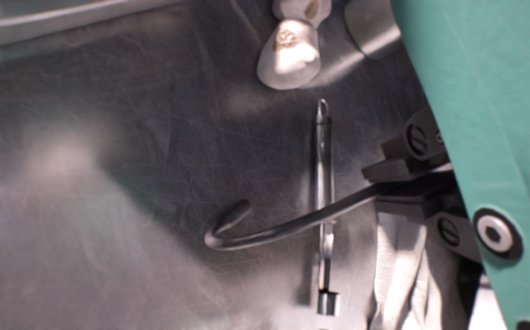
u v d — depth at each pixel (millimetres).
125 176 157
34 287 119
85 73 150
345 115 309
